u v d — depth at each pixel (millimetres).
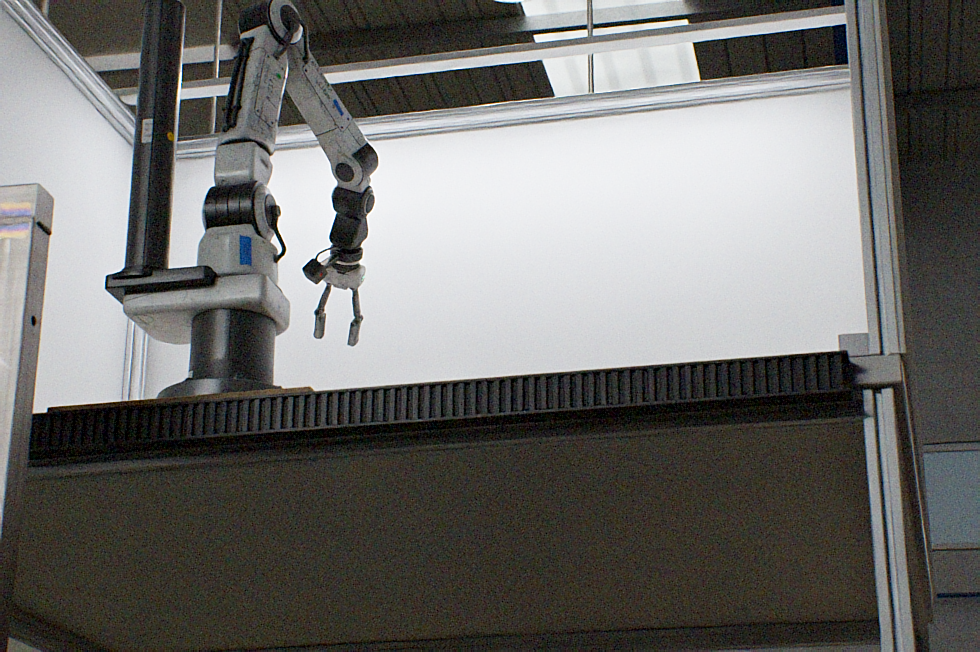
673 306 3246
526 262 3340
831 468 2212
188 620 2955
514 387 2000
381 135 3490
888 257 1986
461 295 3346
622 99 3379
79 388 3231
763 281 3225
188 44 12753
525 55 3275
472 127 3458
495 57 3282
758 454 2164
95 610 2888
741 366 1950
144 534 2487
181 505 2362
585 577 2703
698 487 2287
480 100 13499
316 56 12644
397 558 2606
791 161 3294
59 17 12449
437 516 2410
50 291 3156
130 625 2984
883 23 2475
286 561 2620
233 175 2367
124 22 12497
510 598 2823
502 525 2449
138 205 2339
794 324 3185
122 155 3489
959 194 14246
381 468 2219
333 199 2615
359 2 12278
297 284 3429
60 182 3229
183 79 13199
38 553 2574
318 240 3452
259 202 2342
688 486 2283
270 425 2047
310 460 2086
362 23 12521
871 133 2048
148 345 3453
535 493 2313
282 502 2351
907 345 2111
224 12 12406
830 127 3300
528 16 12357
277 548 2556
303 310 3407
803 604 2847
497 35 12379
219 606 2868
